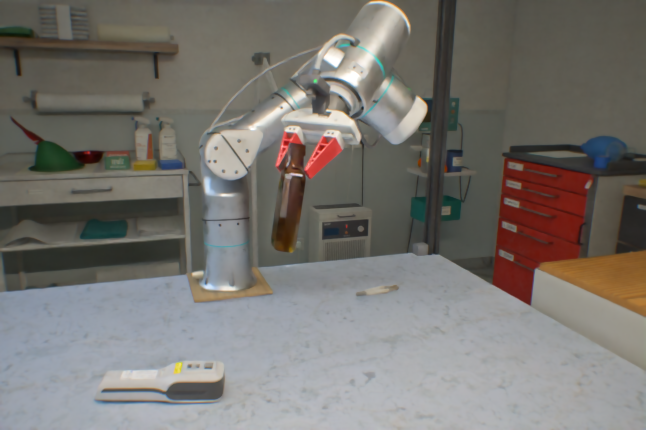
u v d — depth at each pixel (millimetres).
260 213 3301
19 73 2704
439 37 1636
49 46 2480
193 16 2918
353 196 3485
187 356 1096
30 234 2503
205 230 1411
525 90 3531
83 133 2869
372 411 922
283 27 3090
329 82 841
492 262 3971
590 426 891
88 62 2801
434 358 1105
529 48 3471
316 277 1558
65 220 2898
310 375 1033
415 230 3702
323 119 814
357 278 1556
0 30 2451
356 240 3270
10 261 2895
